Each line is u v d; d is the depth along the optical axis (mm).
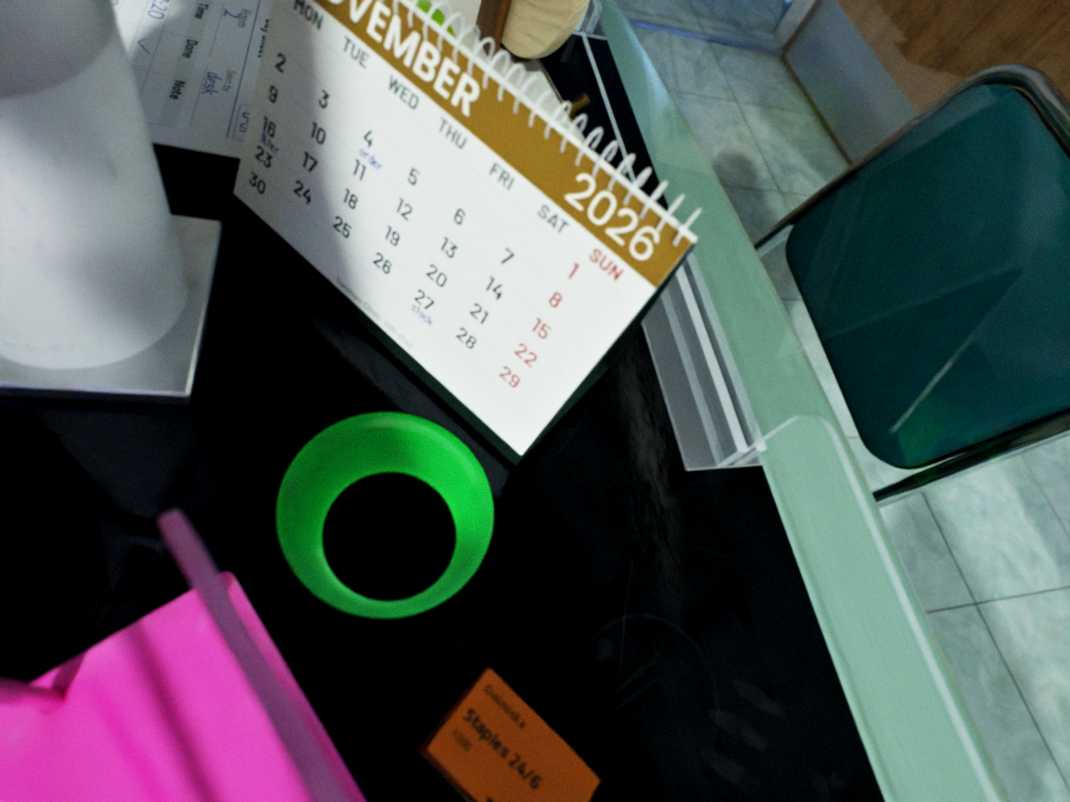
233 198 373
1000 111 671
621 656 313
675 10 2226
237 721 239
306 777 126
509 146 263
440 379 339
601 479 357
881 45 1928
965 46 1711
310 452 308
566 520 339
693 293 453
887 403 728
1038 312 614
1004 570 1431
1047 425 614
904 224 733
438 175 286
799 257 857
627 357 406
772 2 2497
